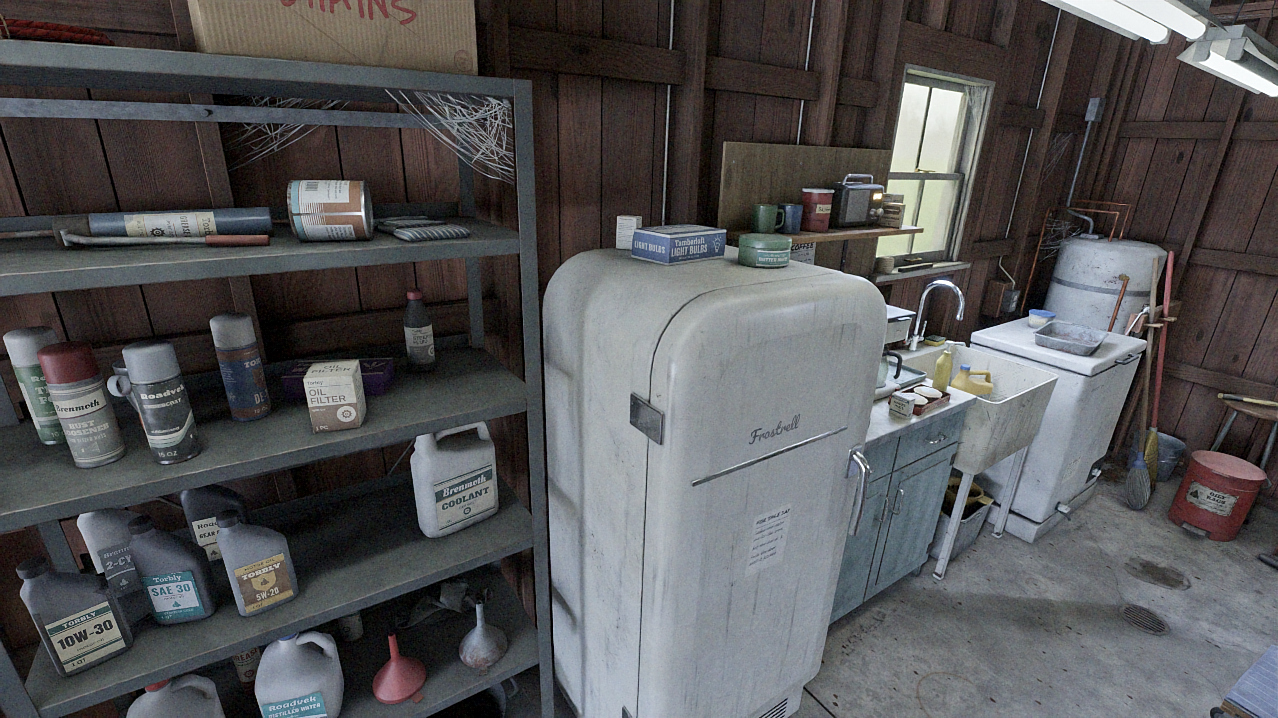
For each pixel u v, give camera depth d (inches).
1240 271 120.75
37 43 26.07
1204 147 122.15
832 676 79.07
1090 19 53.37
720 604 50.91
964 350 109.98
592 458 53.07
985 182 107.80
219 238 35.64
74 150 41.05
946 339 118.60
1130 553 105.65
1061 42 111.83
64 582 35.56
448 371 52.64
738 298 41.55
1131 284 118.00
